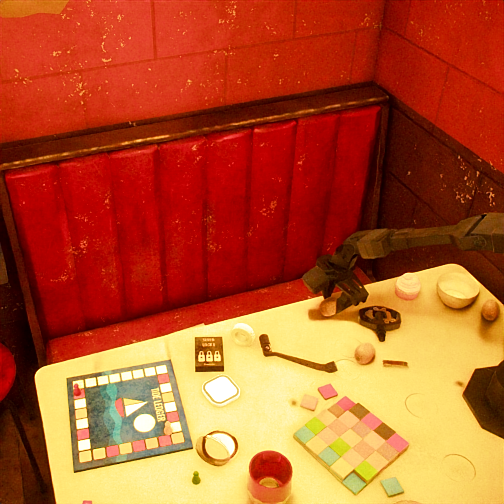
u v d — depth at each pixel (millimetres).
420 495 1181
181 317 1997
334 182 1971
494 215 1199
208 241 1952
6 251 1895
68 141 1689
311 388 1386
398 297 1610
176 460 1252
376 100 1857
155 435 1291
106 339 1929
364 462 1218
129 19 1606
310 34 1793
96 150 1663
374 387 1384
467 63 1545
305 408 1343
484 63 1492
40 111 1674
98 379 1412
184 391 1388
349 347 1479
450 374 1407
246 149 1782
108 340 1925
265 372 1425
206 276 2035
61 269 1820
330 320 1550
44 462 2105
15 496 2010
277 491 1180
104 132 1725
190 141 1720
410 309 1574
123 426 1311
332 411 1325
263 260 2057
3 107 1636
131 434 1295
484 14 1460
